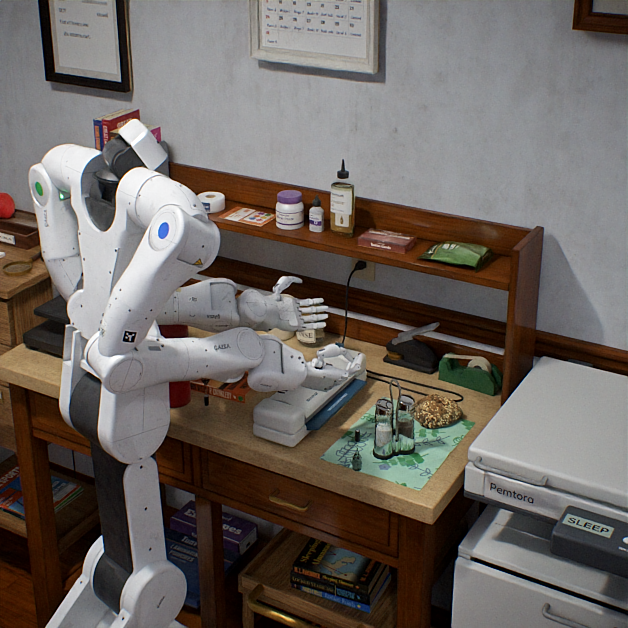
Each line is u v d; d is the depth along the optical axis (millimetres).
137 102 3060
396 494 2235
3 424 3048
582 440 2227
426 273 2527
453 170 2618
